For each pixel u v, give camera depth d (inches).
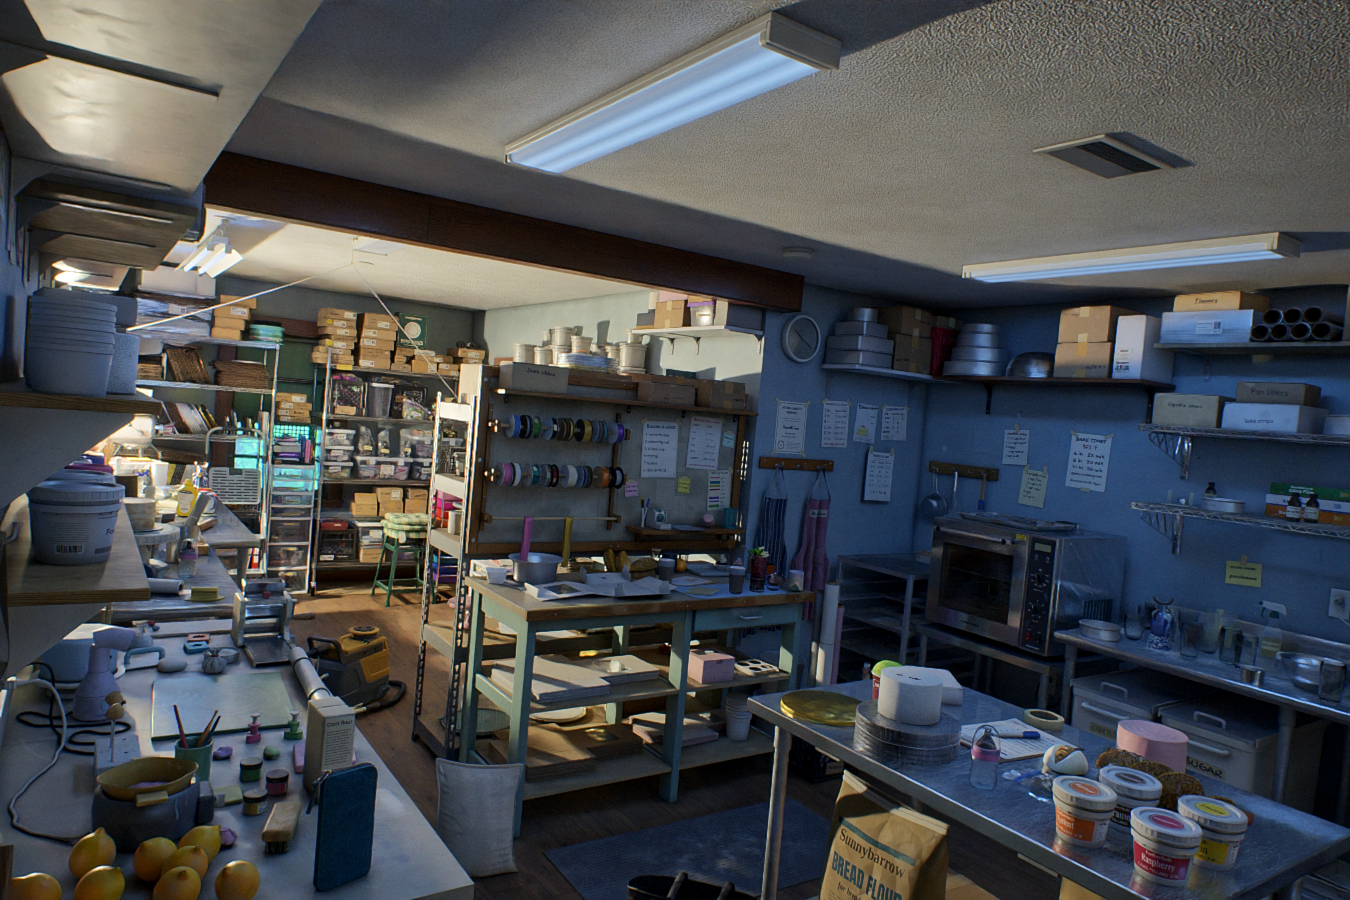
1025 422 186.33
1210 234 115.03
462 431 313.11
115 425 54.22
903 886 83.84
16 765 67.94
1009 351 184.43
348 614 251.82
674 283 158.69
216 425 258.07
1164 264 126.21
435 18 69.11
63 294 63.32
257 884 52.53
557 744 147.03
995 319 193.70
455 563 279.31
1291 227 108.24
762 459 180.46
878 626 182.81
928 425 207.51
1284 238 111.80
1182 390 160.14
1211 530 154.90
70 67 40.01
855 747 85.08
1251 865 67.46
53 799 63.20
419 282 240.36
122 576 53.62
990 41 64.73
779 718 93.12
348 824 55.51
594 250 148.98
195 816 60.51
